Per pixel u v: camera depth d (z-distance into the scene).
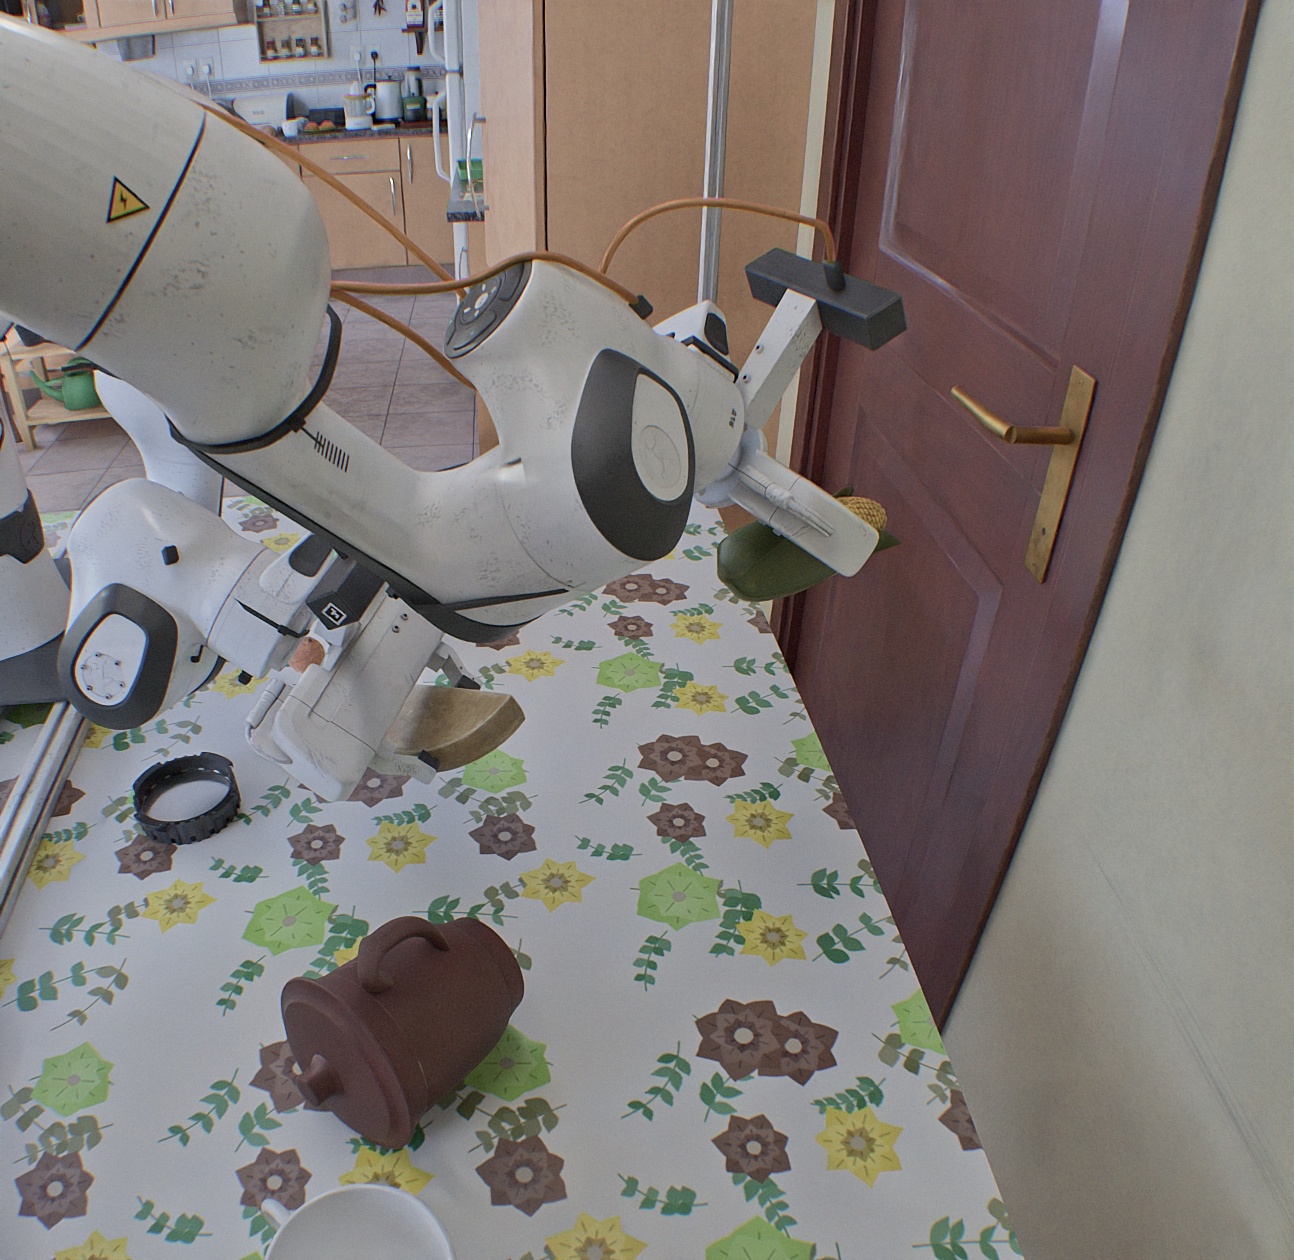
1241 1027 0.615
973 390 1.018
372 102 4.445
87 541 0.680
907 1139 0.621
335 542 0.530
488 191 1.734
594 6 1.278
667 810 0.863
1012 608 0.975
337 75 4.765
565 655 1.043
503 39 1.445
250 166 0.345
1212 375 0.609
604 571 0.519
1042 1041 0.902
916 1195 0.590
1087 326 0.787
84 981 0.709
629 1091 0.651
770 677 1.016
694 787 0.886
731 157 1.431
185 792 0.858
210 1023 0.685
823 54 1.297
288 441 0.458
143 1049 0.665
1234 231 0.563
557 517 0.494
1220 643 0.631
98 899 0.772
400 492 0.540
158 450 0.725
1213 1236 0.631
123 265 0.325
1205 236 0.589
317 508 0.500
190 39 4.548
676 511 0.508
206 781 0.870
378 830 0.840
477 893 0.787
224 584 0.693
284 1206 0.581
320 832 0.838
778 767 0.908
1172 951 0.698
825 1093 0.649
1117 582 0.754
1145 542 0.711
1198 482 0.639
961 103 0.956
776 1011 0.702
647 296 1.562
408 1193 0.533
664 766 0.908
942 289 1.068
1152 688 0.716
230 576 0.695
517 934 0.756
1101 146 0.734
